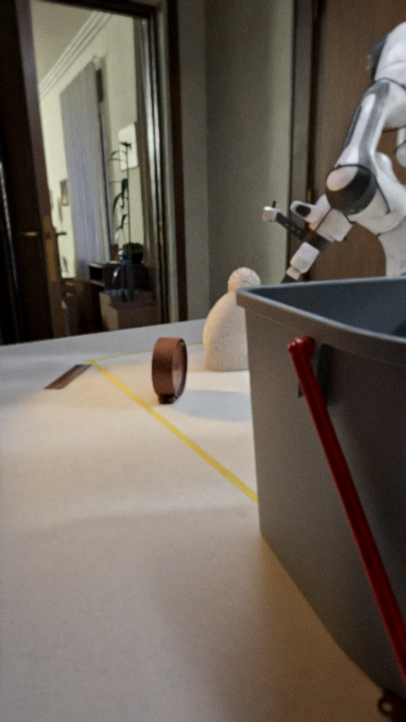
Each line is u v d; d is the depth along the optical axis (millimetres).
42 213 1656
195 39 2543
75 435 764
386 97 862
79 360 1187
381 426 287
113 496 590
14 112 1817
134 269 4789
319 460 357
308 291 497
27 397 939
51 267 1713
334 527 350
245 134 2377
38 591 440
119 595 433
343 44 1767
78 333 4412
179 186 2677
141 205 4573
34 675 358
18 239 2217
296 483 402
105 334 1461
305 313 336
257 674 354
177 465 662
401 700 327
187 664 363
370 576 283
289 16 1986
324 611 386
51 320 1767
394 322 535
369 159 828
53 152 7786
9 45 1703
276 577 450
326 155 1926
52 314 1754
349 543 335
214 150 2650
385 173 912
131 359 1185
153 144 2698
